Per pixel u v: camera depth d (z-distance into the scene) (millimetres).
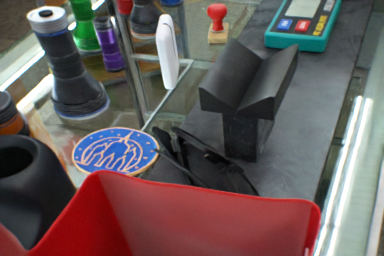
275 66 449
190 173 473
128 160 526
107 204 270
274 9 740
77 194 236
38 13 499
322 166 489
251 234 257
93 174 246
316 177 479
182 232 272
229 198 233
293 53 449
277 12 683
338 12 700
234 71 453
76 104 595
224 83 437
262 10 740
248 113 428
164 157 482
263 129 482
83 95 571
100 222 265
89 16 666
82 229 244
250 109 423
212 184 481
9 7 2766
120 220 287
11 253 202
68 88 563
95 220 258
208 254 291
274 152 509
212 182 483
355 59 626
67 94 568
